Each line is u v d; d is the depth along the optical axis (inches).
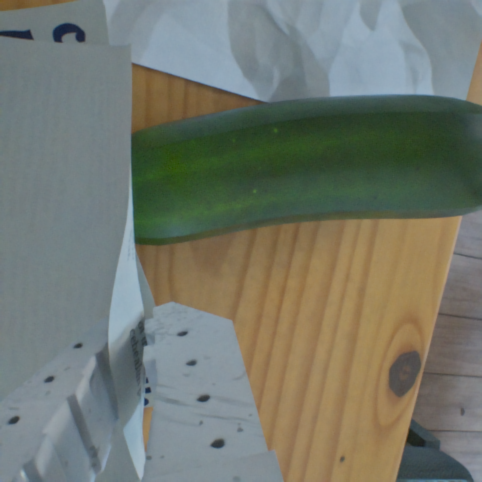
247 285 8.69
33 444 3.04
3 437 3.14
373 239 9.38
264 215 6.97
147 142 6.39
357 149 6.90
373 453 10.23
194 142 6.44
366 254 9.38
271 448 9.40
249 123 6.74
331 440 9.83
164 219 6.39
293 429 9.49
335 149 6.85
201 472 2.15
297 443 9.58
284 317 9.03
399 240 9.58
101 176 4.67
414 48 8.96
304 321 9.18
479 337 53.74
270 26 8.03
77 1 6.59
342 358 9.59
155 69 7.59
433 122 7.08
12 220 5.20
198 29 7.67
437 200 7.34
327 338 9.41
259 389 9.11
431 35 9.03
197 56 7.74
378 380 9.97
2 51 5.09
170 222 6.45
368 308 9.60
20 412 3.33
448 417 54.17
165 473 2.63
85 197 4.86
